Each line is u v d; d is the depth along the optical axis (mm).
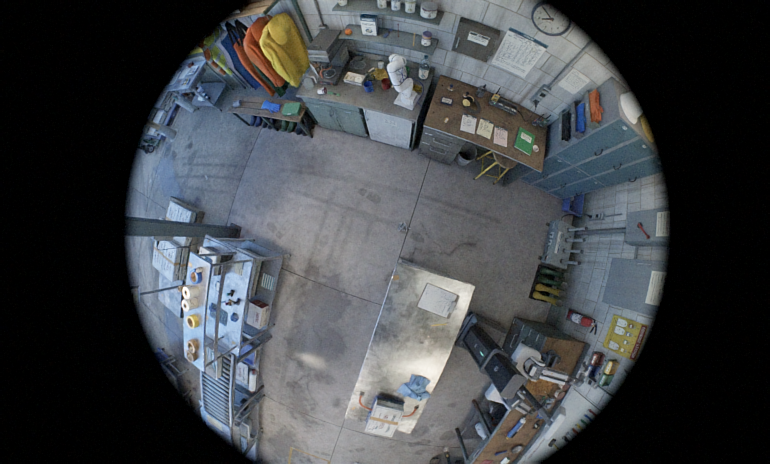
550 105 1636
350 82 1819
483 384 2554
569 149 1570
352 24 1418
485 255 2644
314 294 2608
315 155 2695
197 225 1869
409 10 1082
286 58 1581
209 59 1442
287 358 2558
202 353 1175
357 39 1411
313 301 2604
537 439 1582
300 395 2527
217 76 2459
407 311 1741
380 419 1543
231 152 2697
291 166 2686
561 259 2395
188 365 2507
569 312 2076
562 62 1109
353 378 2553
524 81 1515
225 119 2727
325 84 1838
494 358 1622
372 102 1828
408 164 2693
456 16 1124
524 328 2214
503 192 2685
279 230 2645
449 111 1827
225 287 1736
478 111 1816
